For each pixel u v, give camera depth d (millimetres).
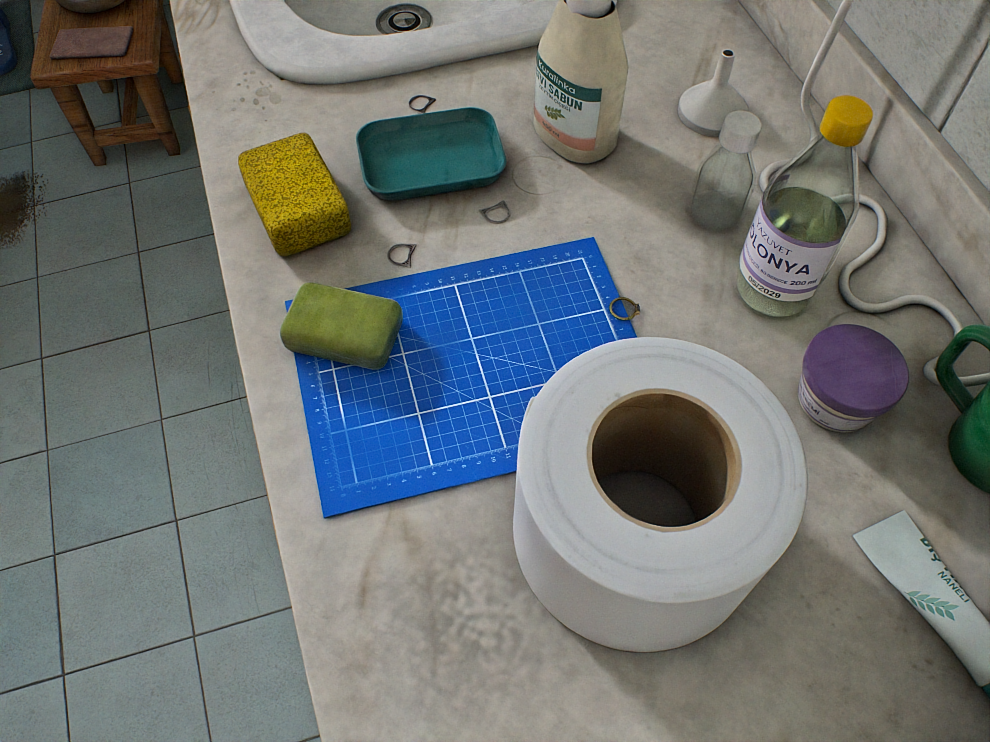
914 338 635
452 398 602
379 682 504
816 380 561
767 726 492
